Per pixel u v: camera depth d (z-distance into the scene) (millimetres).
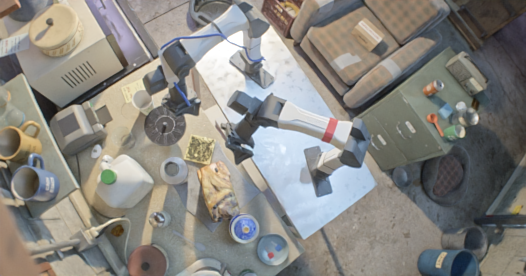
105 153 1060
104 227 830
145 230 1017
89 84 1124
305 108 1197
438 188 2185
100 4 1277
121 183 843
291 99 1197
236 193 1104
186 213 1057
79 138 941
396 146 1885
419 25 1785
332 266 1963
